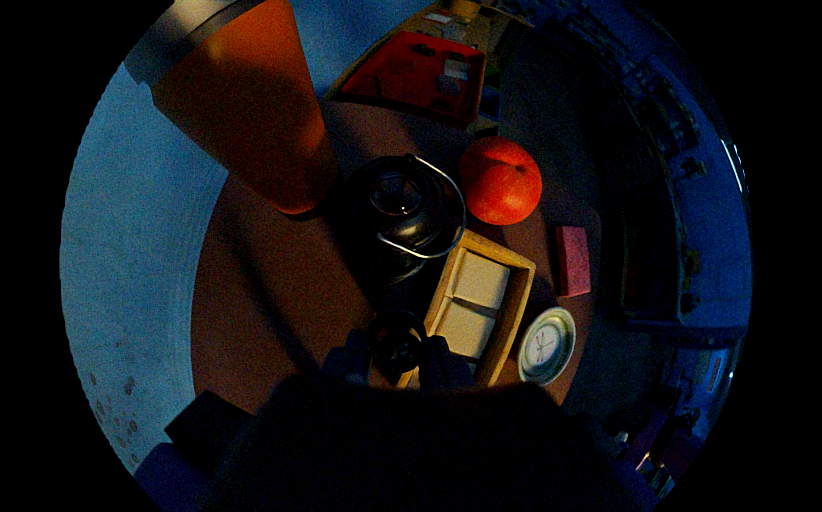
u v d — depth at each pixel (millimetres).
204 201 167
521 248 220
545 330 206
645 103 570
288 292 192
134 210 57
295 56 51
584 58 1532
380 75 393
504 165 147
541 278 220
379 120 219
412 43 418
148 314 88
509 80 1391
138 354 59
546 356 203
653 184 685
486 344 198
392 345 72
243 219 192
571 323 197
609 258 1303
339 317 195
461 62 380
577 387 1159
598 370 1198
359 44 308
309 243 198
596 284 231
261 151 81
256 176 99
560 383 211
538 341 204
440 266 209
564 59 1835
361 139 214
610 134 1062
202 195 159
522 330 212
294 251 196
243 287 186
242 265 188
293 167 112
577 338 220
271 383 178
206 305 176
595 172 1392
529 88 1417
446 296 199
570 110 1480
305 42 170
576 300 224
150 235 88
